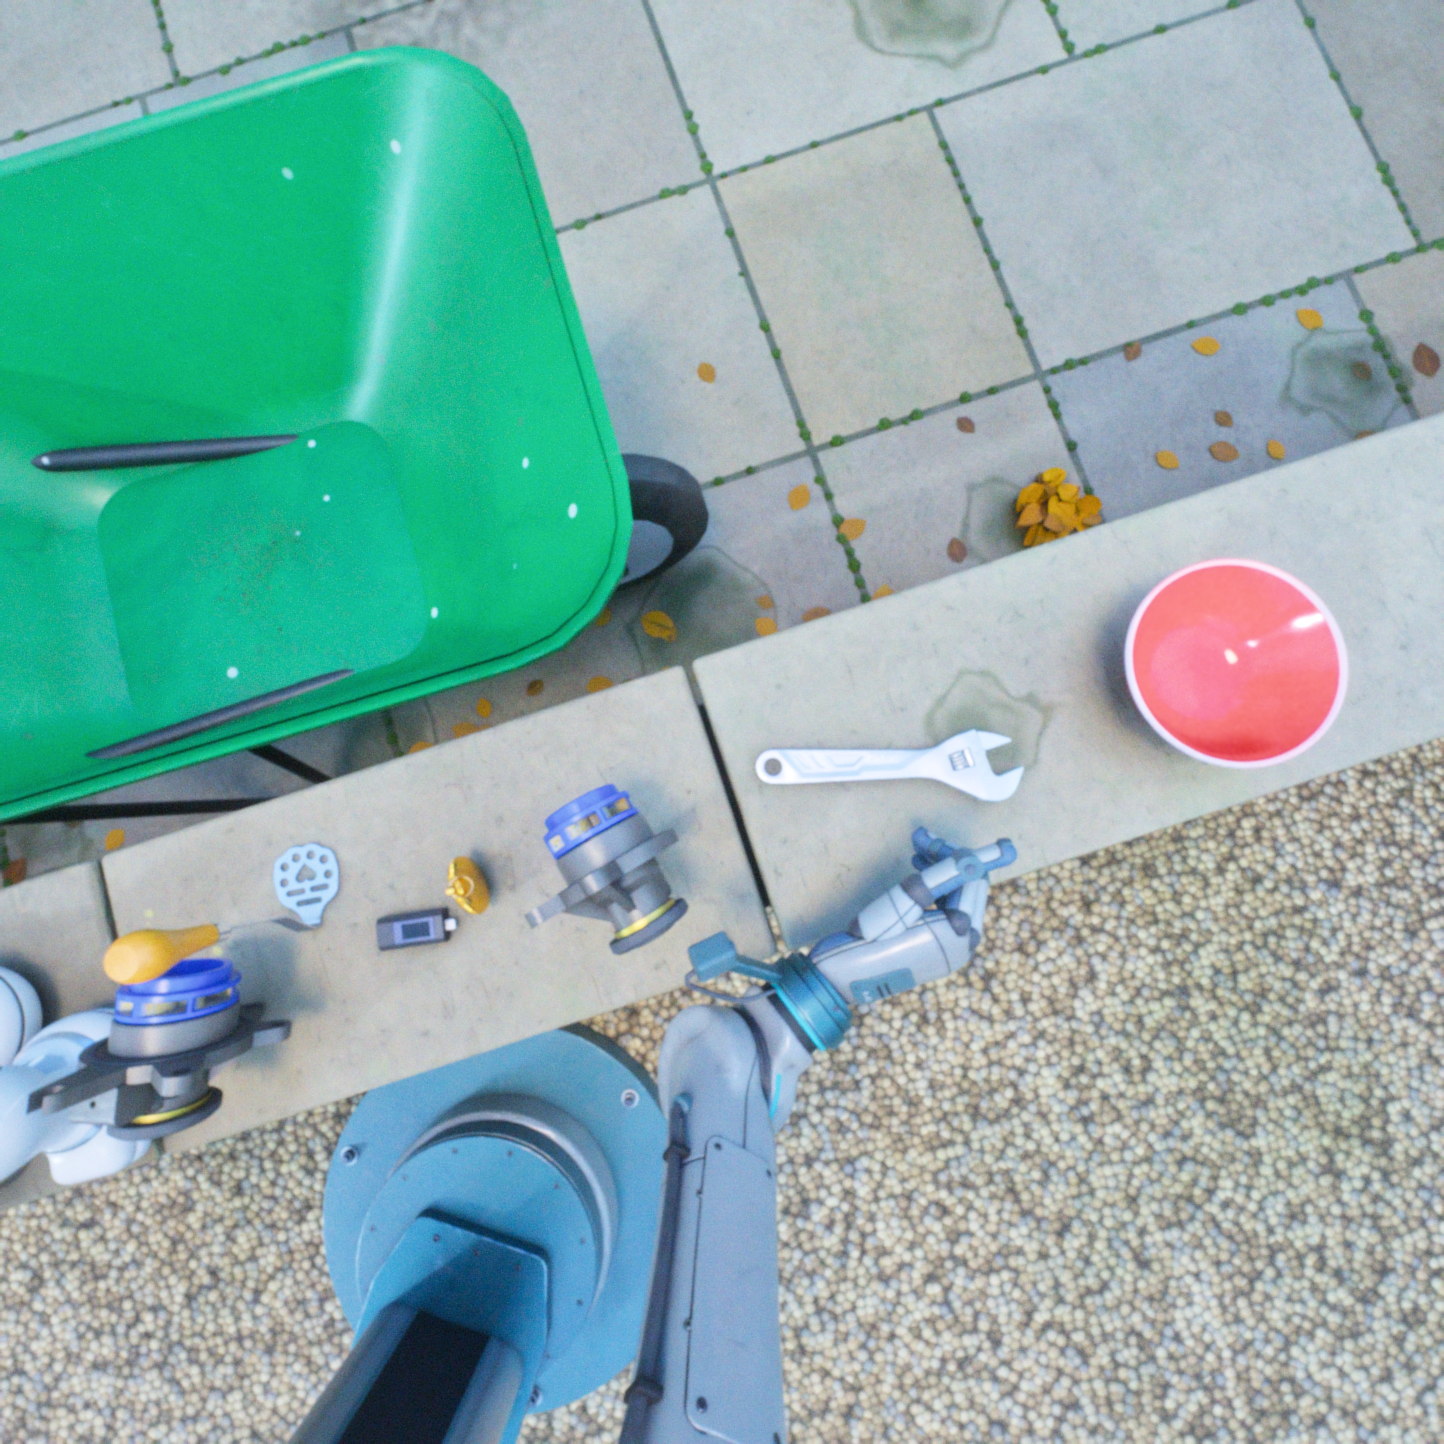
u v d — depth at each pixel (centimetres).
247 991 47.3
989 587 48.2
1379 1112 85.7
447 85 53.4
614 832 36.6
